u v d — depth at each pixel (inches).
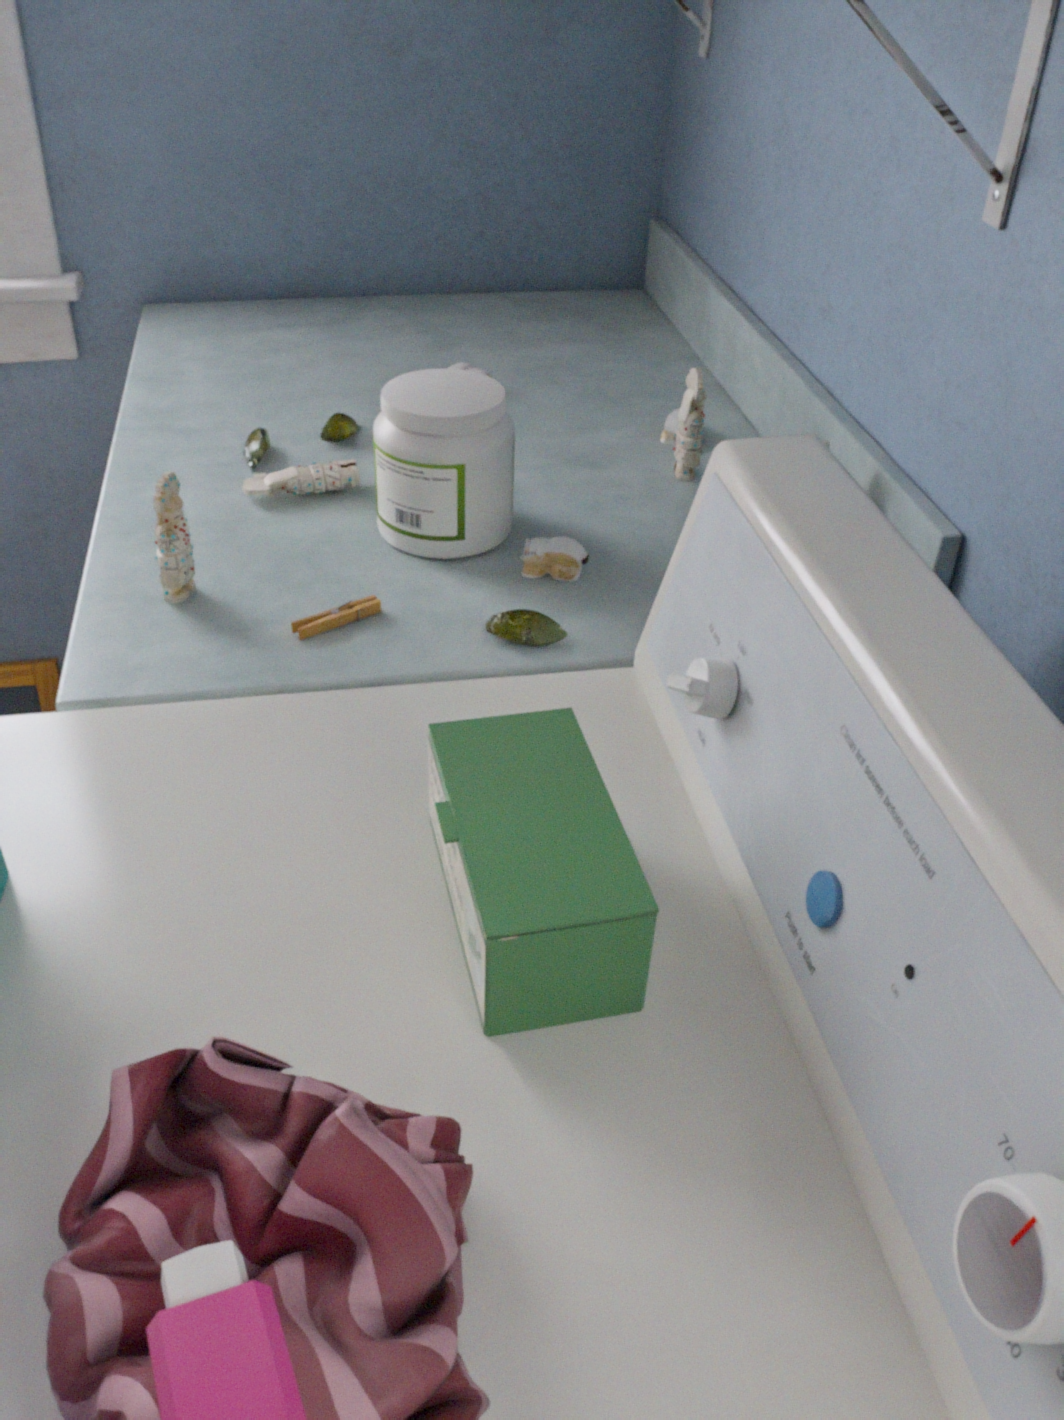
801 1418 18.38
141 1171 20.54
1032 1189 16.30
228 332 55.46
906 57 28.61
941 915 19.89
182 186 56.15
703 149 53.68
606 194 59.89
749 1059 23.79
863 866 22.19
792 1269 20.33
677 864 28.10
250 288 59.62
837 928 22.77
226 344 54.25
